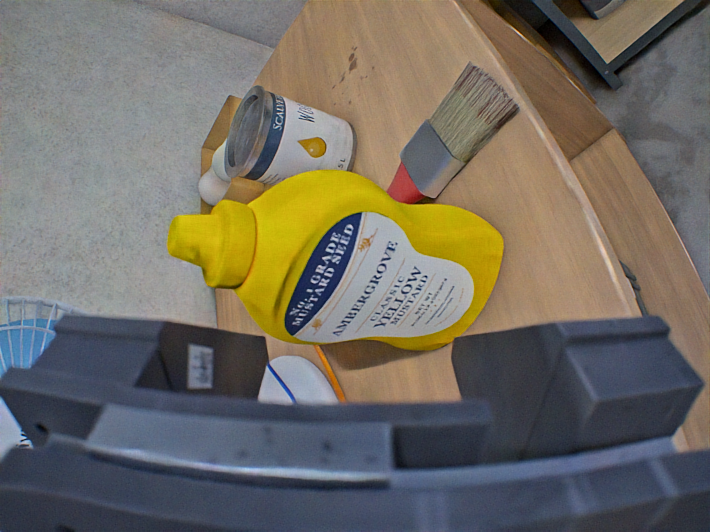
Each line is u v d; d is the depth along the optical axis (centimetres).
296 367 41.9
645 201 85.6
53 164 60.4
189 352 8.5
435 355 30.2
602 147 95.9
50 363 6.3
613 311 20.4
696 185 83.4
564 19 80.6
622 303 20.1
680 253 77.6
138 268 63.1
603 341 7.1
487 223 26.5
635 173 88.2
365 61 43.3
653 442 5.2
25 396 5.3
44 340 27.2
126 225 65.1
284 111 37.1
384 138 38.6
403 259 22.0
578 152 100.6
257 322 20.8
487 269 25.7
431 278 23.6
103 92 73.8
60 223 57.3
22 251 51.2
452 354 16.3
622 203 90.5
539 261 24.7
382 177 38.0
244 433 5.0
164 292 64.1
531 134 26.1
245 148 39.3
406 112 36.6
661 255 81.2
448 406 5.5
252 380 13.9
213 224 18.1
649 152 94.2
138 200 68.7
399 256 21.8
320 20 54.4
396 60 38.9
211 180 63.7
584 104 85.0
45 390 5.3
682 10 80.0
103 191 64.9
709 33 82.1
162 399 5.5
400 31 39.1
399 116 37.3
